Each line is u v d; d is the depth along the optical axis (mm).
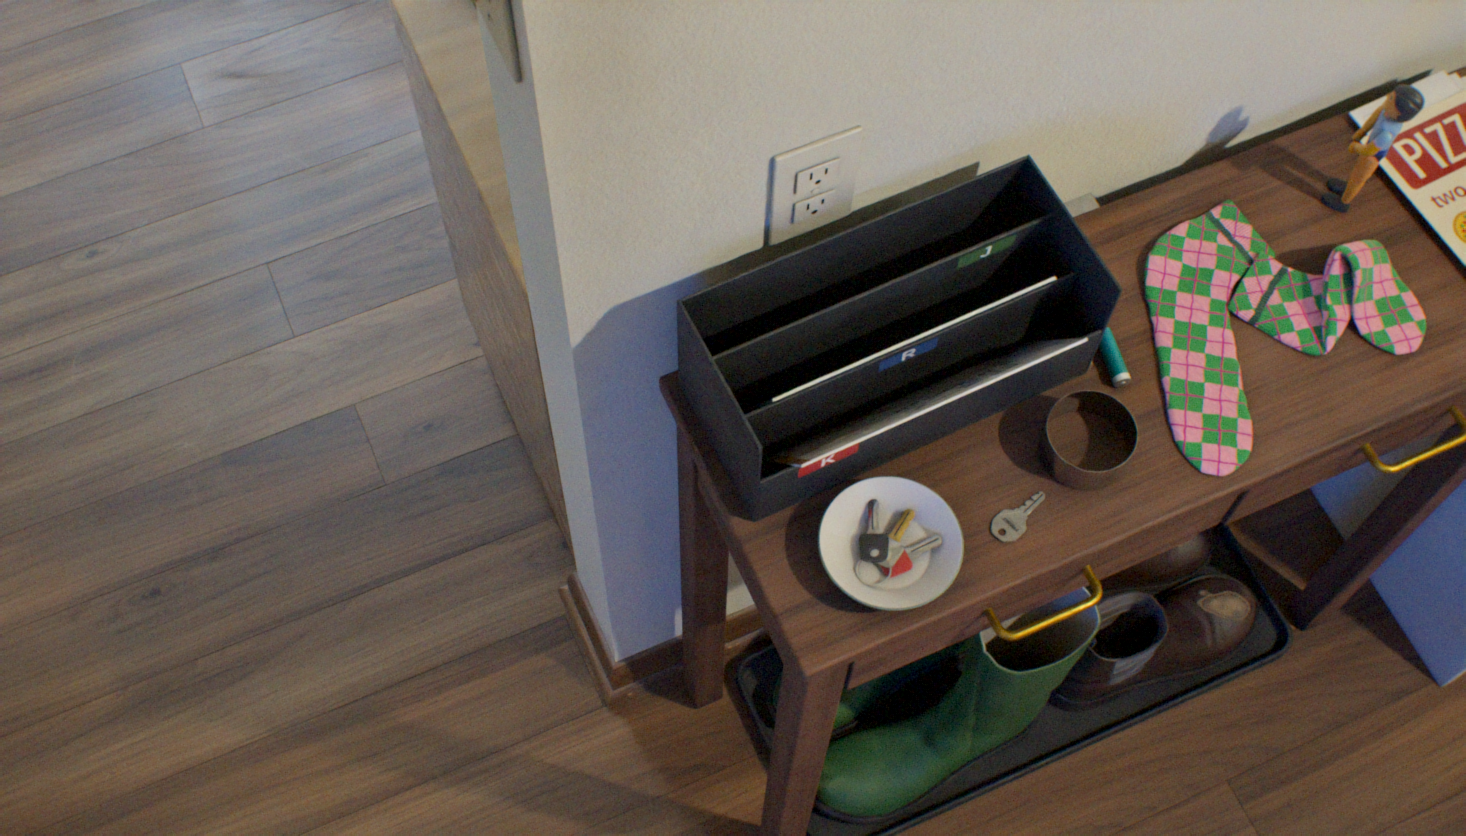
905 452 1296
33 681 2039
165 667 2049
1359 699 2044
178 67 2462
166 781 1986
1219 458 1295
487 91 1579
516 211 1293
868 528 1256
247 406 2211
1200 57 1317
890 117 1199
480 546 2125
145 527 2132
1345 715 2035
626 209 1155
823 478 1262
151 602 2087
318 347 2252
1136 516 1279
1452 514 1893
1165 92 1343
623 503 1584
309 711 2026
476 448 2187
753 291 1249
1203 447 1299
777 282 1254
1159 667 1997
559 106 1026
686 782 1991
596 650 2026
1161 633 1906
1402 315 1355
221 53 2475
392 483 2163
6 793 1977
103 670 2047
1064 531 1273
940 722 1901
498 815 1972
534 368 1650
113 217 2343
